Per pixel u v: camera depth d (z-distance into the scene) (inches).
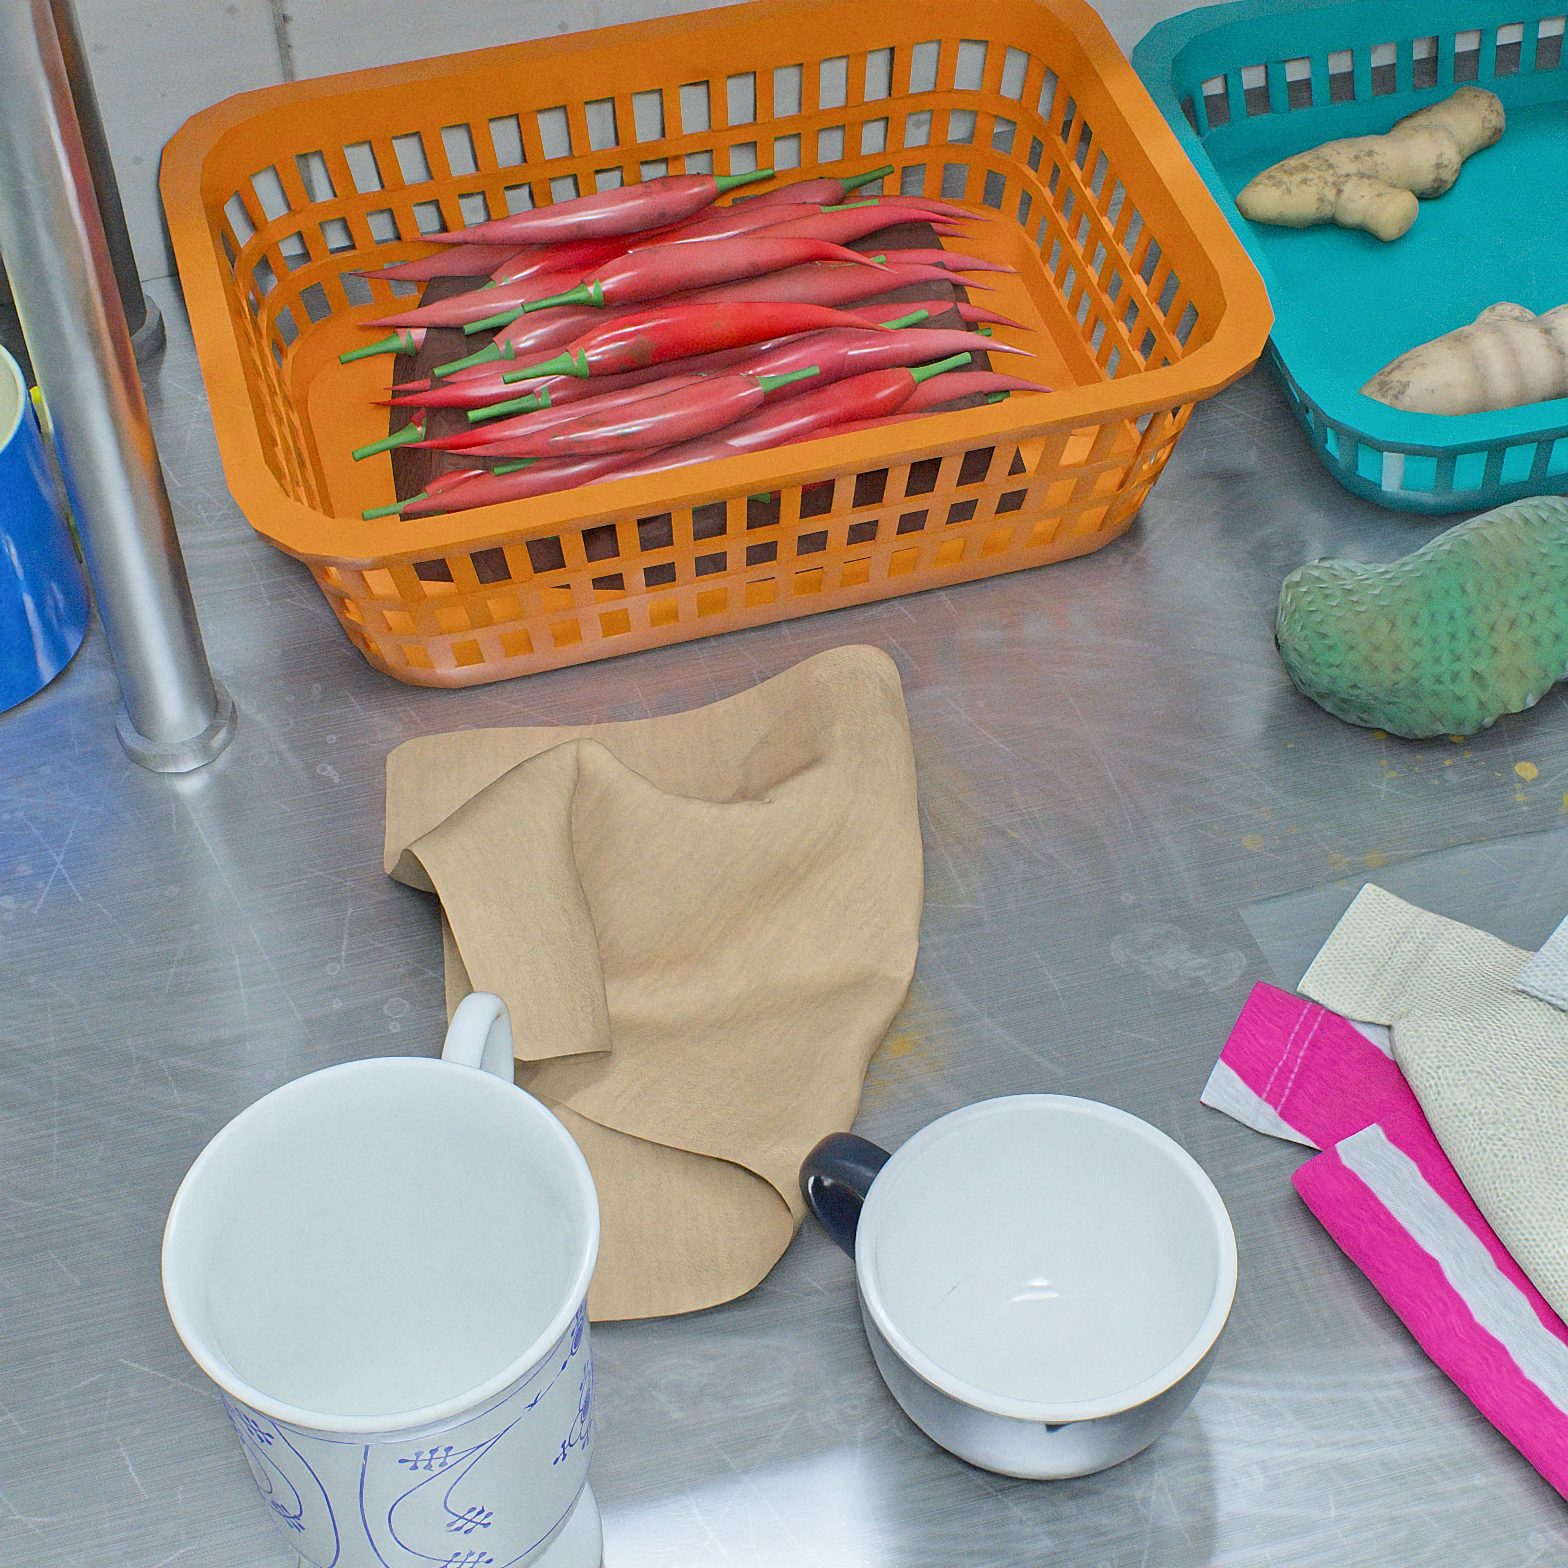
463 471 33.28
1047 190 37.05
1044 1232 27.39
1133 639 33.53
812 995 29.79
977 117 37.44
